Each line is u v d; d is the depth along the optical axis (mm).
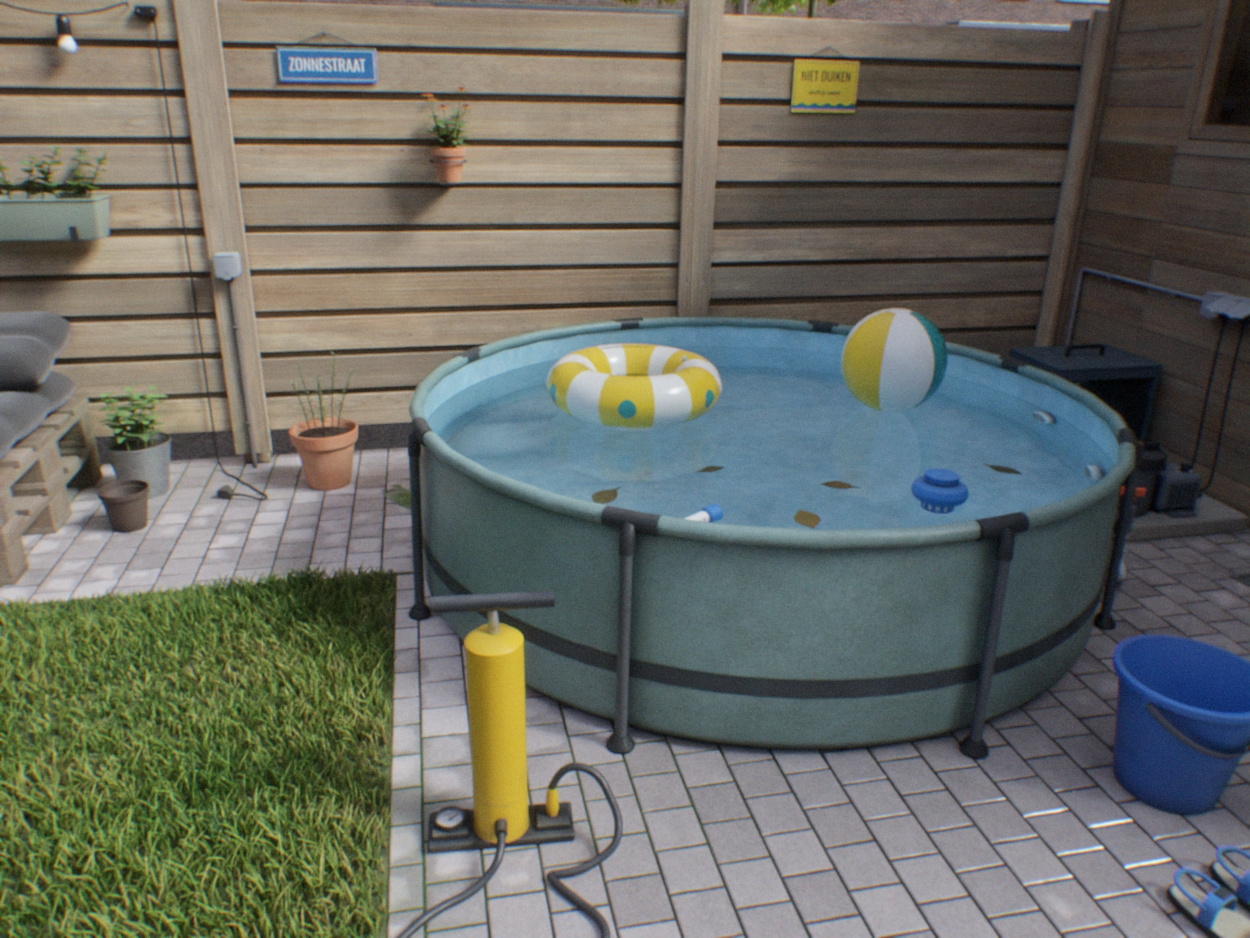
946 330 3766
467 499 2060
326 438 3051
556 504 1836
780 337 3413
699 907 1543
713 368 2667
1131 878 1613
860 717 1859
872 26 3260
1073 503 1860
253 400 3264
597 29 3083
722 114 3262
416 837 1680
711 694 1854
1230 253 2981
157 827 1669
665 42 3141
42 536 2805
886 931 1502
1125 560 2758
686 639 1827
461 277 3279
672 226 3388
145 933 1442
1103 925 1523
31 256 2977
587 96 3170
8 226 2816
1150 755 1741
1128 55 3351
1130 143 3371
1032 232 3669
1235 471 3013
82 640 2215
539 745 1926
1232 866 1617
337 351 3302
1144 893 1581
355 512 2993
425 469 2284
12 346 2784
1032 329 3845
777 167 3369
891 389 2622
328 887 1549
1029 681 2000
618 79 3150
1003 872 1621
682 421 2545
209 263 3094
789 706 1842
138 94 2896
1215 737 1661
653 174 3290
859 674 1822
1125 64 3368
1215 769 1700
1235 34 3014
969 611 1833
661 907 1541
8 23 2744
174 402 3231
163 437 3138
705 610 1798
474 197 3192
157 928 1430
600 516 1792
